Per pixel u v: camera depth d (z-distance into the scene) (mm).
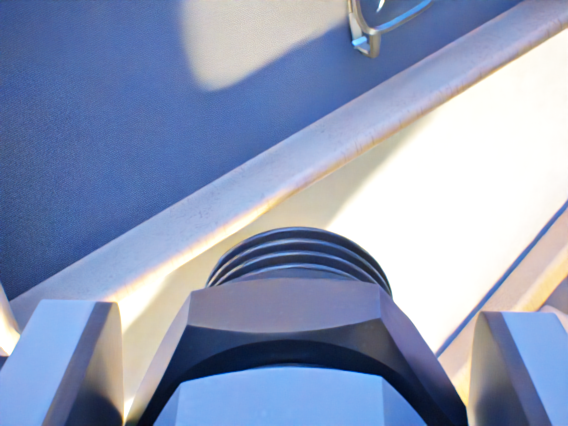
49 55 276
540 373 82
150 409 92
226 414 81
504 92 390
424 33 349
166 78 298
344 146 318
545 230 426
